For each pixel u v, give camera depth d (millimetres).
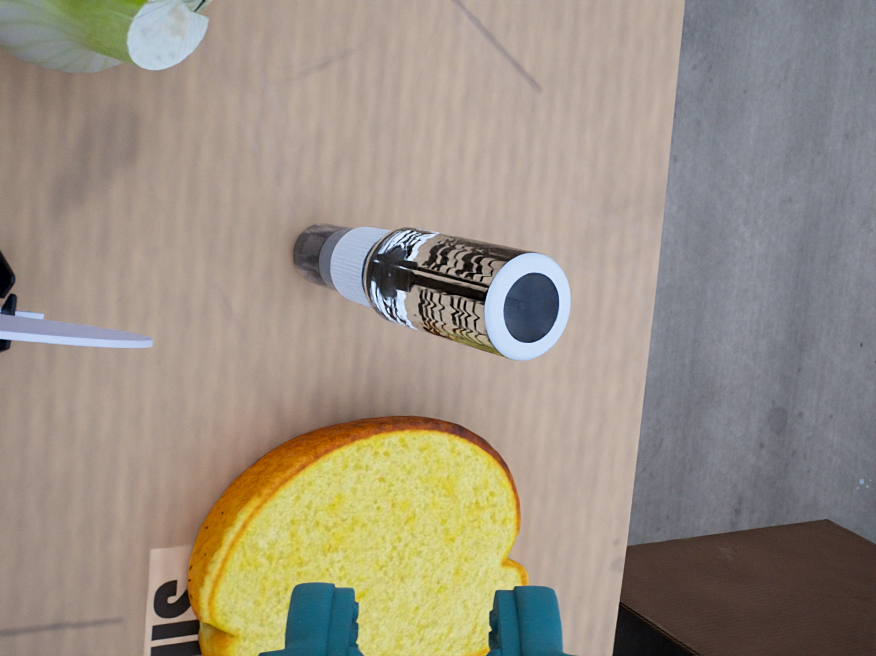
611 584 599
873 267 2070
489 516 526
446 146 522
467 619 528
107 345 330
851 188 2015
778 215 1942
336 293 506
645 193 574
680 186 1833
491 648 254
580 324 568
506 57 530
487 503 525
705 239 1873
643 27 562
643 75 565
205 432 486
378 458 495
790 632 1704
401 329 524
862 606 1813
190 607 494
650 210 577
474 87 524
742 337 1942
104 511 470
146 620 485
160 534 483
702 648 1626
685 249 1856
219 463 491
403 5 502
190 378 480
